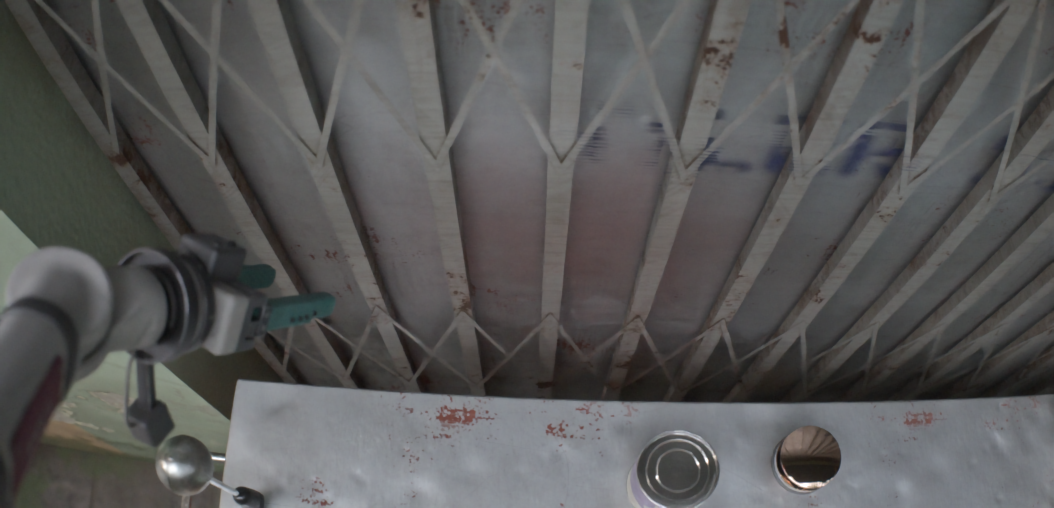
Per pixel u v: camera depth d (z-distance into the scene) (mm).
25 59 537
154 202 745
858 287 925
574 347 1054
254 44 571
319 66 597
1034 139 591
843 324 1031
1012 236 779
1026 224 749
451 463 769
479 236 842
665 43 565
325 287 975
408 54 550
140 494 1451
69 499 1432
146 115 651
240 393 793
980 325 1014
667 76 599
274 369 1211
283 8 513
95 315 346
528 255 877
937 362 1144
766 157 690
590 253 868
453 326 1003
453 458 771
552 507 751
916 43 503
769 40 554
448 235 791
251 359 1161
